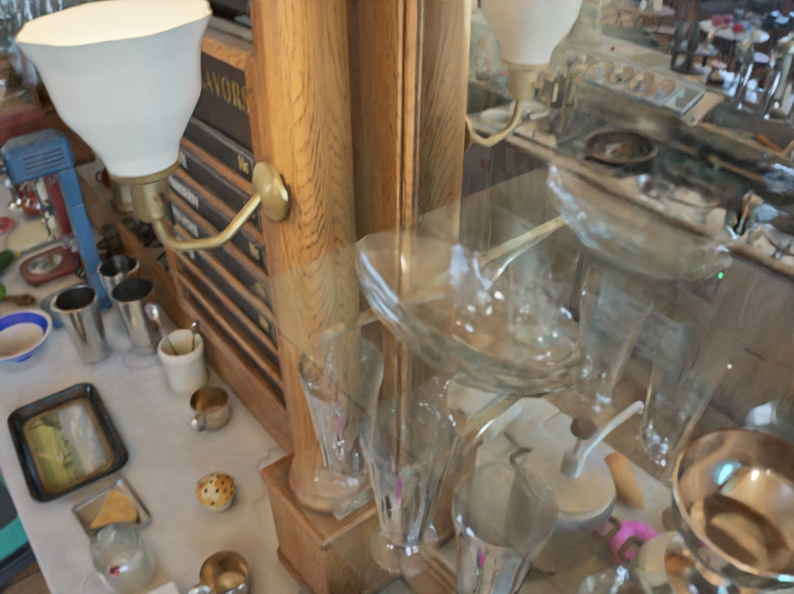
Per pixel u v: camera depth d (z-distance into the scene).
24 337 1.542
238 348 1.270
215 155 0.965
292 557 1.040
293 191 0.616
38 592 1.952
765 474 0.347
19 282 1.772
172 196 1.183
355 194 0.728
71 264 1.800
